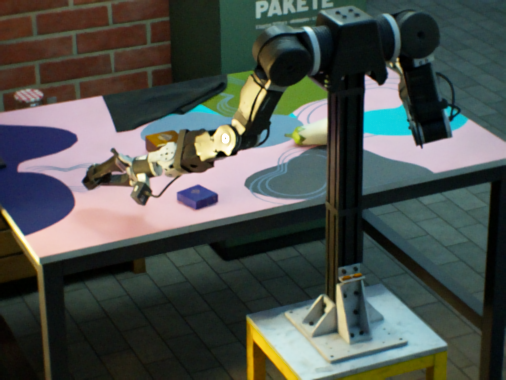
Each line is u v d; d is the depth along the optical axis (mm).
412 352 3289
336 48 3027
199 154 3179
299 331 3375
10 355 3768
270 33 3015
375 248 4760
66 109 3984
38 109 3985
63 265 3250
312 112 3948
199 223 3348
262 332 3373
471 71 6229
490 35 6643
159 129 3851
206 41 4454
